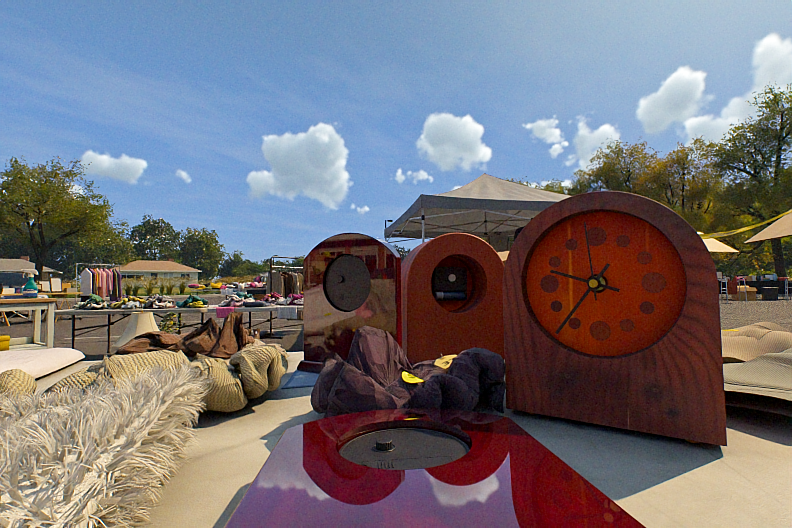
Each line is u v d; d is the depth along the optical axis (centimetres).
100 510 13.4
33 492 12.5
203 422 35.9
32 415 22.7
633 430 32.3
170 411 21.5
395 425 27.0
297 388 47.5
